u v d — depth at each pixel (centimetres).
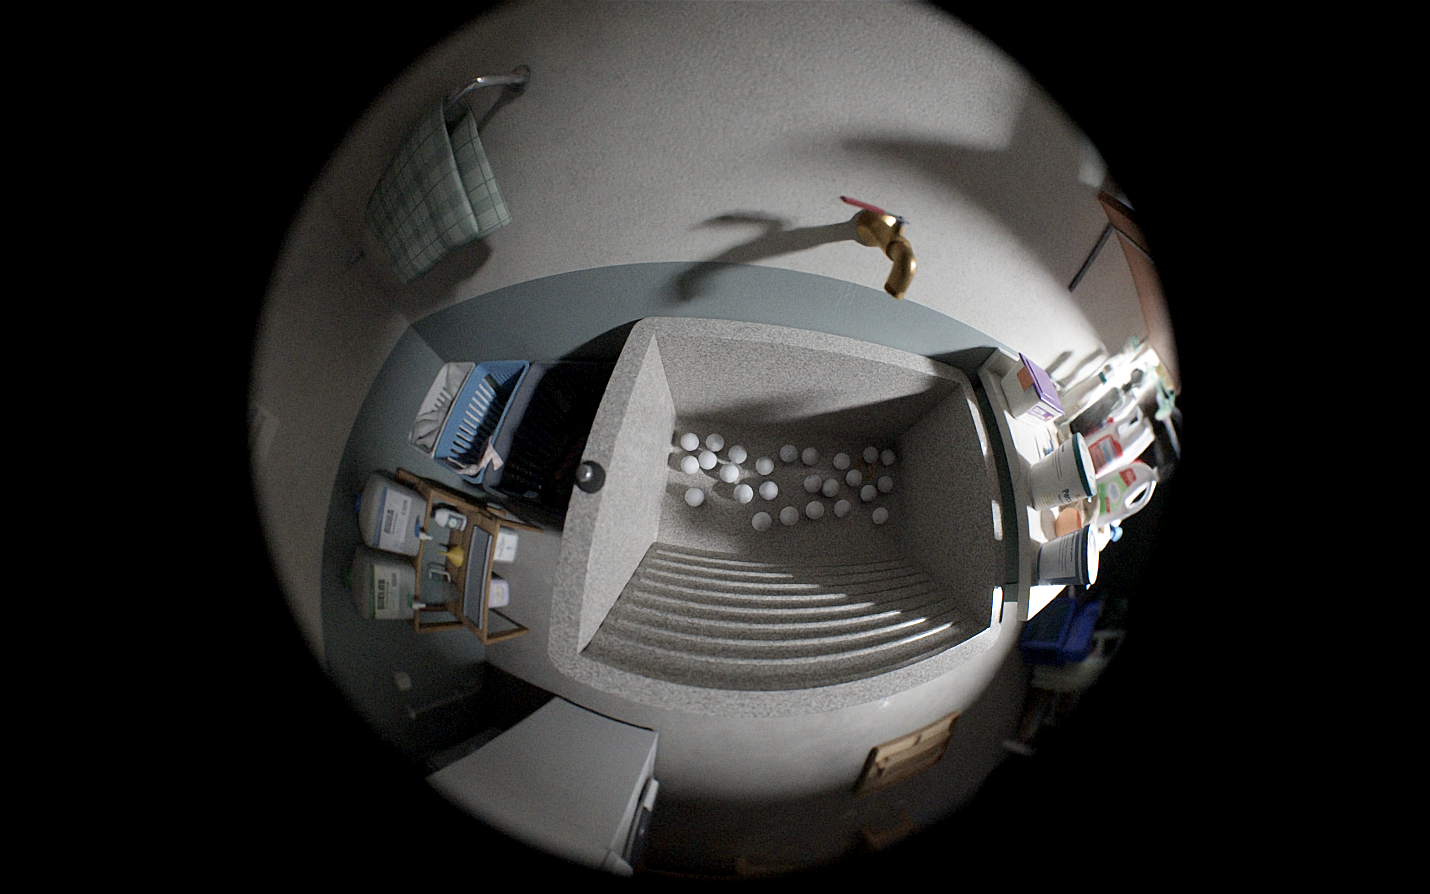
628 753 31.3
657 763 37.1
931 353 38.1
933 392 41.0
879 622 25.8
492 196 15.5
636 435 38.8
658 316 43.7
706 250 31.3
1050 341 19.4
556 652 17.7
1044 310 16.1
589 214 25.8
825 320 39.0
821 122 12.5
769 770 33.5
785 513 51.4
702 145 17.6
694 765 37.6
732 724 53.8
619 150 17.6
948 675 44.6
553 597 21.6
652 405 45.3
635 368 37.4
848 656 20.5
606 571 28.7
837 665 19.4
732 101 12.1
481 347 54.7
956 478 34.9
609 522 30.3
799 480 58.6
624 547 35.5
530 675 58.0
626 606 30.2
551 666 63.9
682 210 25.9
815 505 51.7
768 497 53.8
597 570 26.2
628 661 20.0
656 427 49.2
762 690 16.7
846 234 24.9
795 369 44.2
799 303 37.1
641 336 40.8
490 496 95.4
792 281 33.8
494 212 17.5
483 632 45.5
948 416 39.9
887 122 9.5
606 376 59.0
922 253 22.8
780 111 12.4
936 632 19.0
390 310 31.3
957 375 36.9
